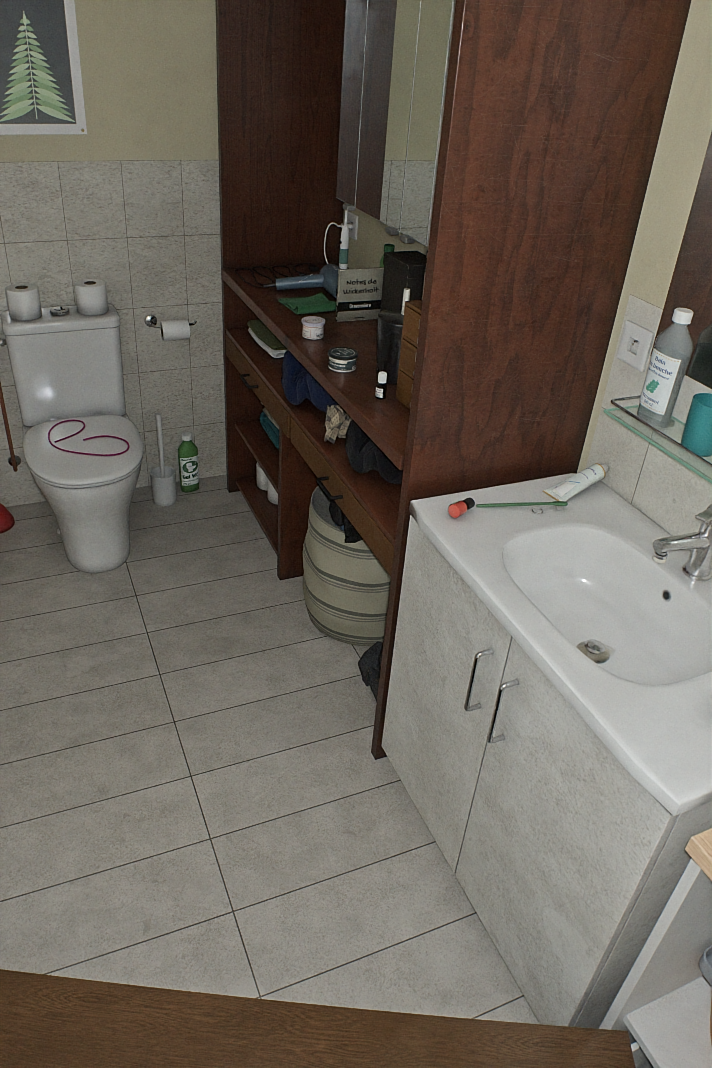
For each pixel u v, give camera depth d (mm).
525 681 1306
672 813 1017
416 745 1790
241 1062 1073
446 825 1708
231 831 1885
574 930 1289
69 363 2628
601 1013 1399
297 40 2401
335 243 2811
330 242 2802
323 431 2172
